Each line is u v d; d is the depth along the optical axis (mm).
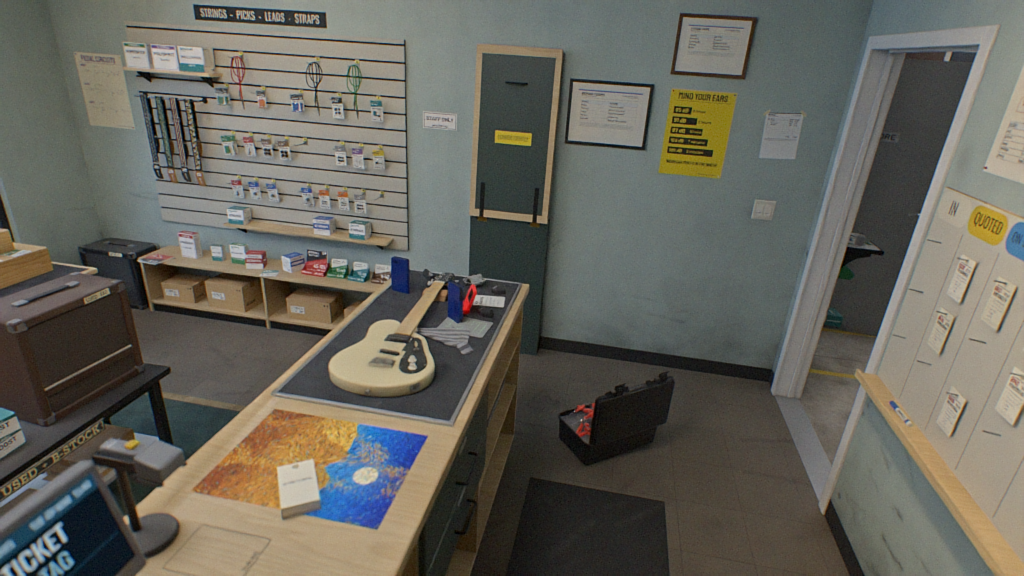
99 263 4029
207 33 3521
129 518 1131
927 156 3922
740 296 3541
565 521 2495
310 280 3757
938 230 1987
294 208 3870
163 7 3535
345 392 1666
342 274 3802
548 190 3388
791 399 3539
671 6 3014
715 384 3650
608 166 3391
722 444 3077
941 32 2147
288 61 3491
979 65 1885
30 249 3456
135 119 3868
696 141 3243
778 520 2584
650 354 3805
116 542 925
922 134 3885
